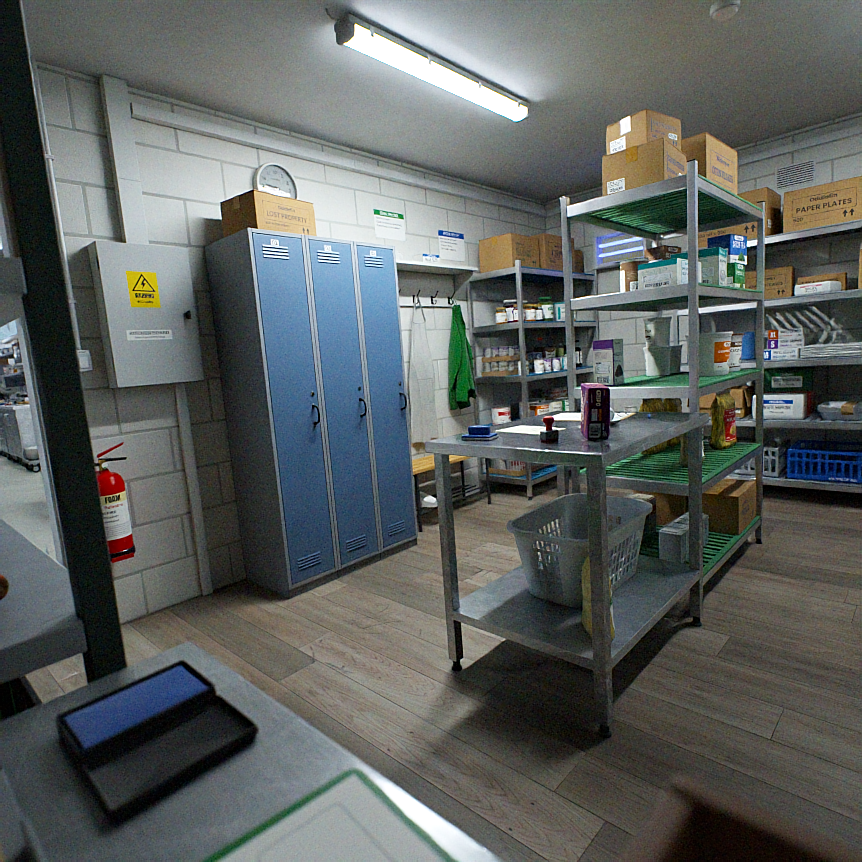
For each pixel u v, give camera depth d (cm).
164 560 274.8
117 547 243.3
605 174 238.6
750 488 286.1
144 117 256.5
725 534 275.1
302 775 39.8
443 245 414.0
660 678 188.5
